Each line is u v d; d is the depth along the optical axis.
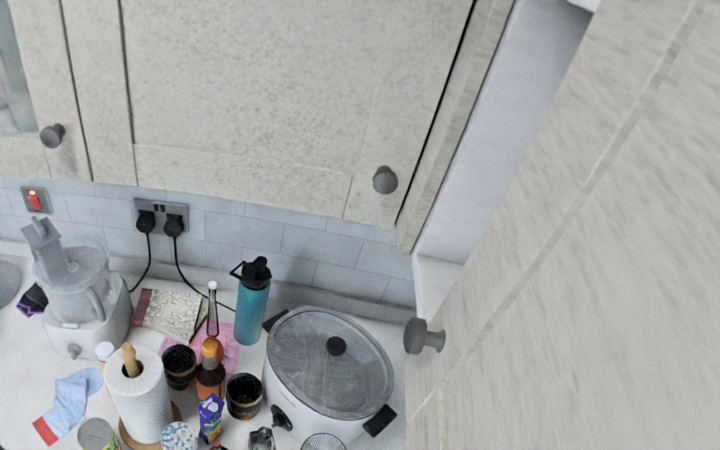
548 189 0.204
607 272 0.158
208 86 0.456
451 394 0.318
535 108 0.341
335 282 1.115
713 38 0.092
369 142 0.473
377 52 0.390
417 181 0.490
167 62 0.437
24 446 0.875
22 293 1.139
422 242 0.511
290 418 0.883
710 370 0.099
